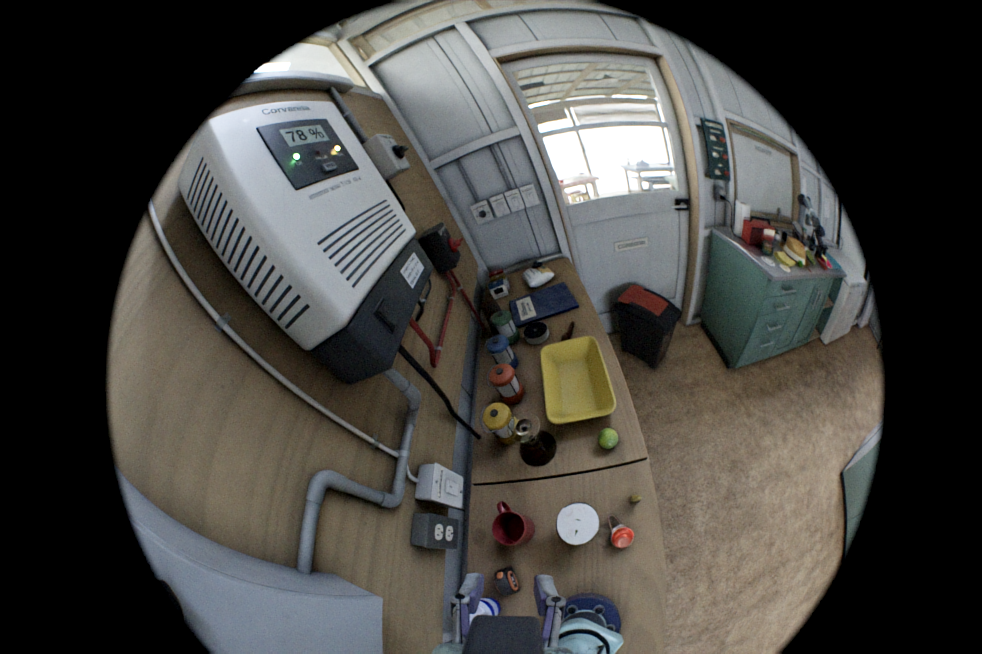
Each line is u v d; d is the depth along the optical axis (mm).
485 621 51
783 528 465
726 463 950
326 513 250
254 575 85
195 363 112
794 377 834
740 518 722
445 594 491
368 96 361
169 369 73
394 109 550
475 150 821
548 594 106
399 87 458
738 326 984
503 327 891
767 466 757
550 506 559
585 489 548
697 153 546
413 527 398
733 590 483
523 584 458
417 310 603
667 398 1372
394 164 446
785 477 624
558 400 710
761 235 577
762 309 710
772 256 566
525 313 1021
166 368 69
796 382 808
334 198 210
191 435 97
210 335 133
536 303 1033
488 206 1051
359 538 286
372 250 286
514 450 694
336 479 265
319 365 303
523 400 784
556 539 502
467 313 951
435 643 304
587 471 585
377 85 396
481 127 718
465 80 478
